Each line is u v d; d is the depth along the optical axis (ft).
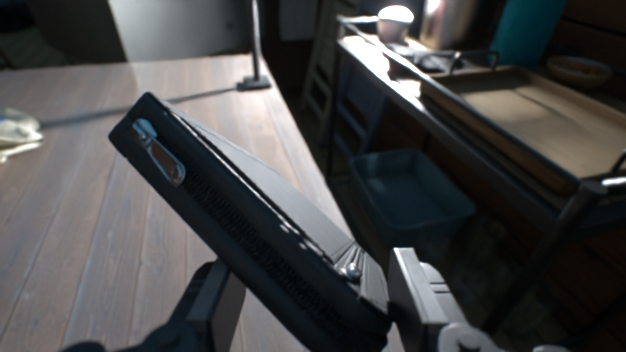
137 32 4.071
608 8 2.173
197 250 1.290
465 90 2.060
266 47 6.813
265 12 6.403
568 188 1.274
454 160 3.860
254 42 2.332
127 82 2.527
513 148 1.464
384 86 2.263
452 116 1.823
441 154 4.070
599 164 1.460
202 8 4.712
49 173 1.638
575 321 2.582
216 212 0.334
